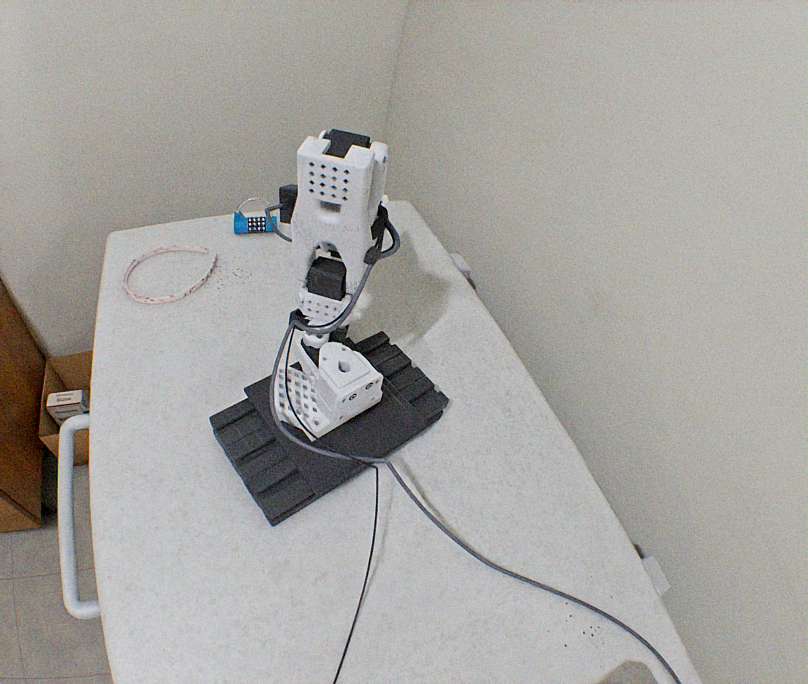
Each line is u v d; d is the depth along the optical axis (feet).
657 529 1.672
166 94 2.682
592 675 1.092
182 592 1.102
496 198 2.404
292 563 1.227
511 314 2.497
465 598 1.234
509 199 2.299
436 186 2.997
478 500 1.463
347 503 1.385
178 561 1.159
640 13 1.220
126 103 2.597
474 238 2.699
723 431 1.336
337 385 1.211
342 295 1.274
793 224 0.962
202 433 1.451
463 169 2.644
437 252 2.353
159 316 1.751
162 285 1.870
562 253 2.013
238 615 1.096
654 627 1.206
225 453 1.397
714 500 1.385
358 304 1.987
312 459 1.302
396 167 3.529
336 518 1.346
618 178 1.597
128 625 0.999
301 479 1.274
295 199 1.491
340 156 0.914
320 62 2.938
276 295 1.941
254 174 3.507
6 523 2.831
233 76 2.784
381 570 1.258
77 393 3.696
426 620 1.175
